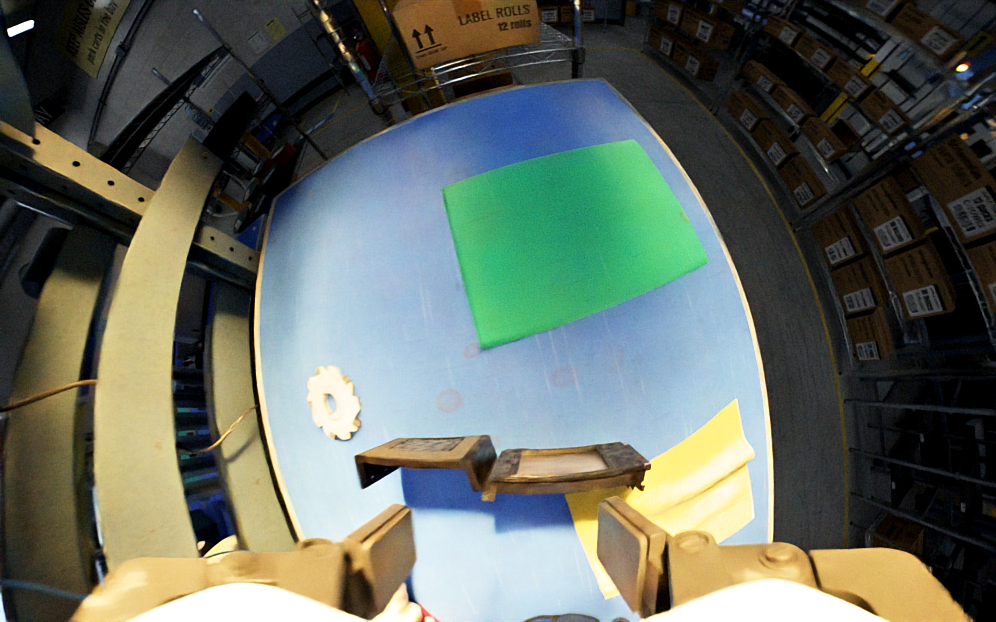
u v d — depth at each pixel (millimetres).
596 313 243
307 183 398
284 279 331
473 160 328
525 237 276
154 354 106
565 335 242
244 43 1135
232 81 1436
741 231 1062
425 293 279
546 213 280
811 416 547
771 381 747
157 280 129
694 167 1252
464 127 355
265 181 891
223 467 169
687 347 211
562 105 343
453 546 174
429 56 375
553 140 319
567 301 248
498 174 307
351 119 2037
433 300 275
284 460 232
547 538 166
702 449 166
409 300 280
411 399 245
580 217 273
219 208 2369
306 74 2026
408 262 295
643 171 278
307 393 263
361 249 314
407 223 313
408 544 52
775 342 809
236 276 335
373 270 300
